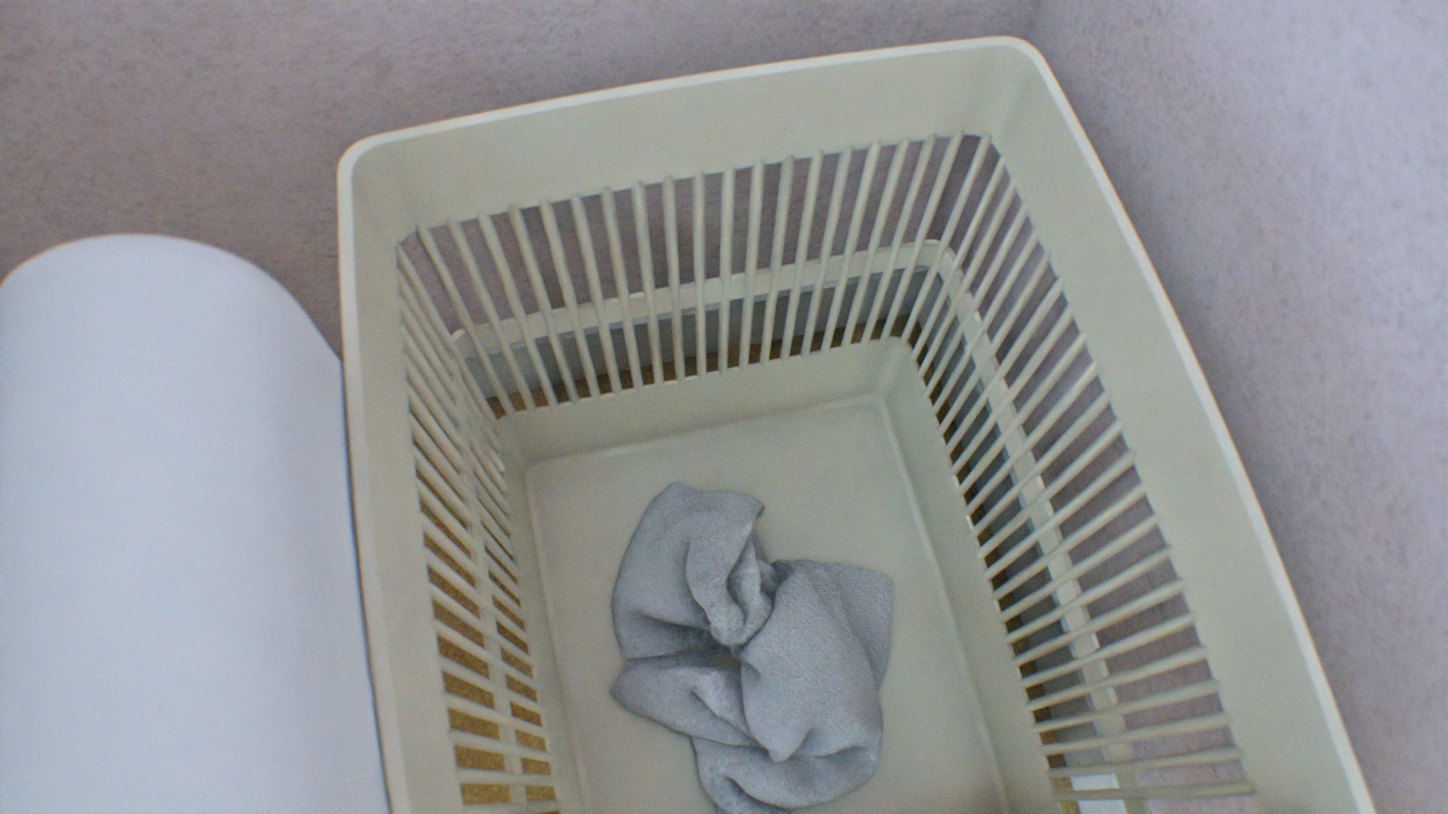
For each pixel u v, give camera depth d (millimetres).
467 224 594
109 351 245
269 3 398
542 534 741
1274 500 407
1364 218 318
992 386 572
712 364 812
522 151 438
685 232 664
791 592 670
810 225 551
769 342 671
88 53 389
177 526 235
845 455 776
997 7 519
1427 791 328
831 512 755
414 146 415
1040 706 580
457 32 448
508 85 492
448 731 364
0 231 472
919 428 721
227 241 542
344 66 447
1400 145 292
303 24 415
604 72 501
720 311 619
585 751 672
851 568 731
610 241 520
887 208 550
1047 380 496
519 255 640
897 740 681
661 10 469
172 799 203
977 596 661
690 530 690
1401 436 320
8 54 375
